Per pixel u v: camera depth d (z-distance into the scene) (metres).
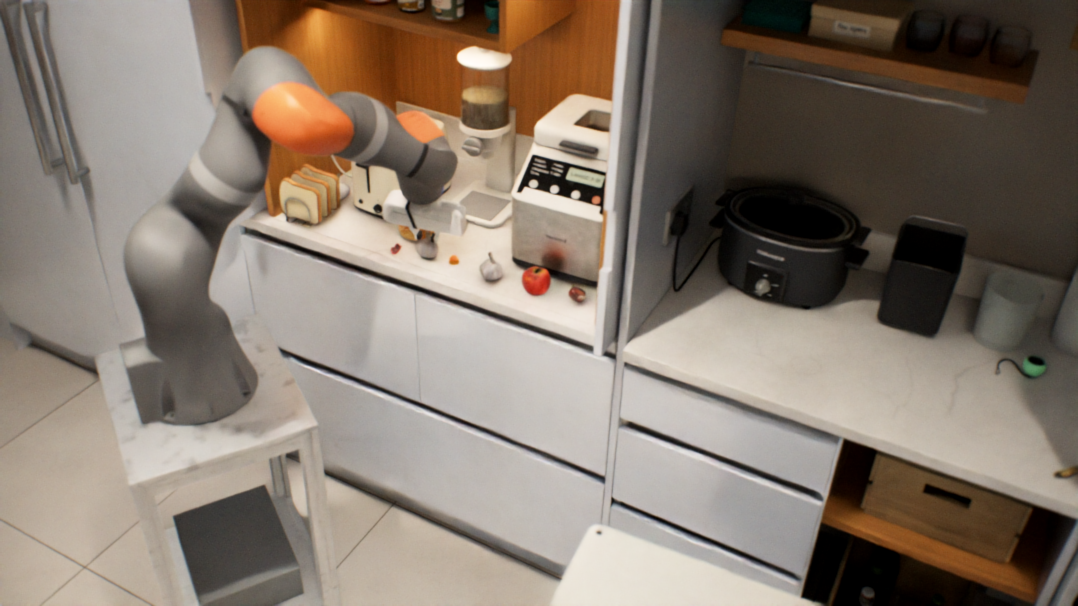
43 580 2.622
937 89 2.102
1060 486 1.778
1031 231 2.158
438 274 2.282
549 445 2.359
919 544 2.027
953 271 2.192
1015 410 1.950
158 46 2.308
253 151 1.823
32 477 2.931
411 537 2.785
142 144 2.521
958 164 2.160
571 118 2.252
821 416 1.912
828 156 2.290
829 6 1.956
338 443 2.783
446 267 2.309
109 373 2.191
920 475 1.976
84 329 3.135
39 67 2.466
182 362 2.006
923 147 2.177
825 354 2.078
